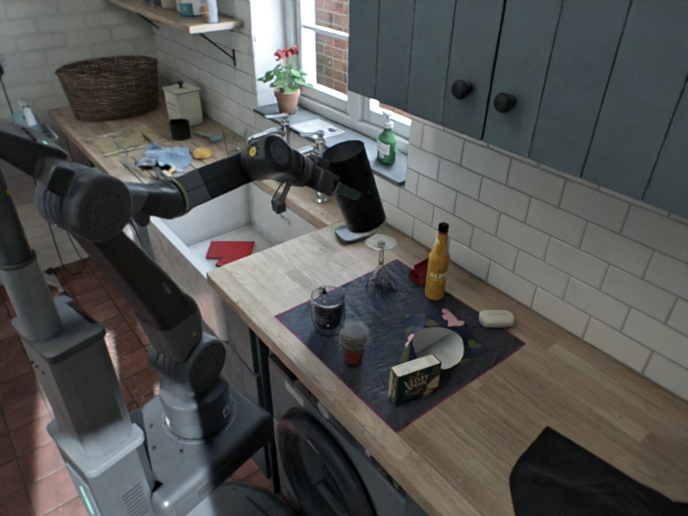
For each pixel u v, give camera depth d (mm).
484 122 955
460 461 1030
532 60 837
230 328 1629
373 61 1125
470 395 1169
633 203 1106
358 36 1136
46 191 745
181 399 1092
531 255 1362
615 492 969
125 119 2630
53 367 801
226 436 1147
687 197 724
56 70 2510
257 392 1628
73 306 895
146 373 2438
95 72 2721
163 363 1053
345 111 2052
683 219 1036
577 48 774
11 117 2647
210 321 1728
